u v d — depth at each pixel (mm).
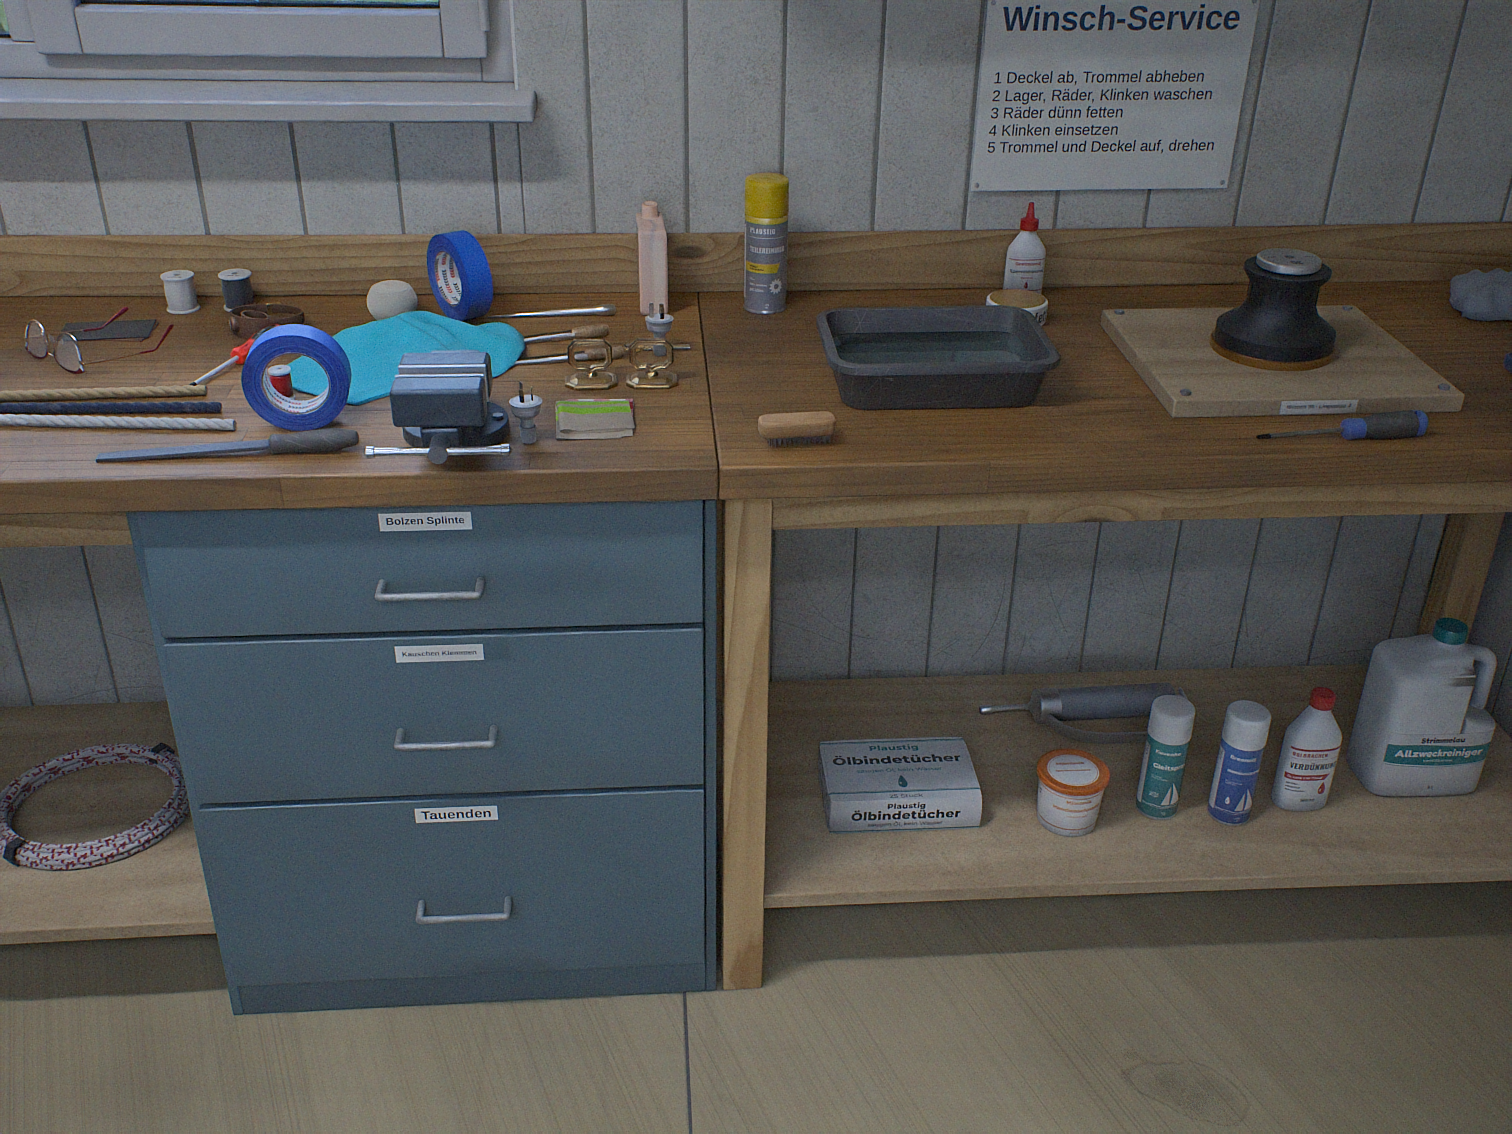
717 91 2211
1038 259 2283
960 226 2340
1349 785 2459
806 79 2213
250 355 1811
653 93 2206
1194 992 2294
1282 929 2416
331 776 2002
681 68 2192
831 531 2589
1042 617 2709
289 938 2134
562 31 2154
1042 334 2001
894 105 2241
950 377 1923
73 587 2531
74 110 2082
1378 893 2494
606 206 2282
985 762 2495
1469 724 2365
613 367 2064
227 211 2245
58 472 1757
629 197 2278
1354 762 2474
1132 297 2342
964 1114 2088
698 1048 2183
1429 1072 2170
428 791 2027
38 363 2041
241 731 1956
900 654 2725
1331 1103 2118
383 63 2200
